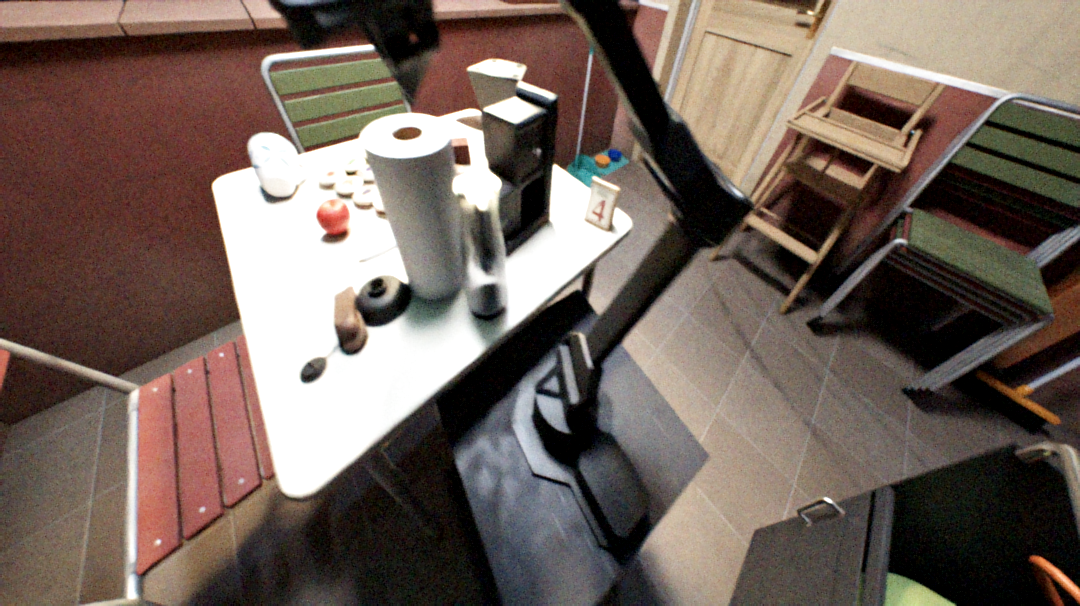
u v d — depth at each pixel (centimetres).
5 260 83.9
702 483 108.1
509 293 55.5
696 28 212.4
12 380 95.2
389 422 39.5
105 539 84.9
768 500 106.7
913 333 159.2
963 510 52.0
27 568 80.1
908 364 151.1
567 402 44.5
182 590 80.1
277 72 95.1
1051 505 44.0
